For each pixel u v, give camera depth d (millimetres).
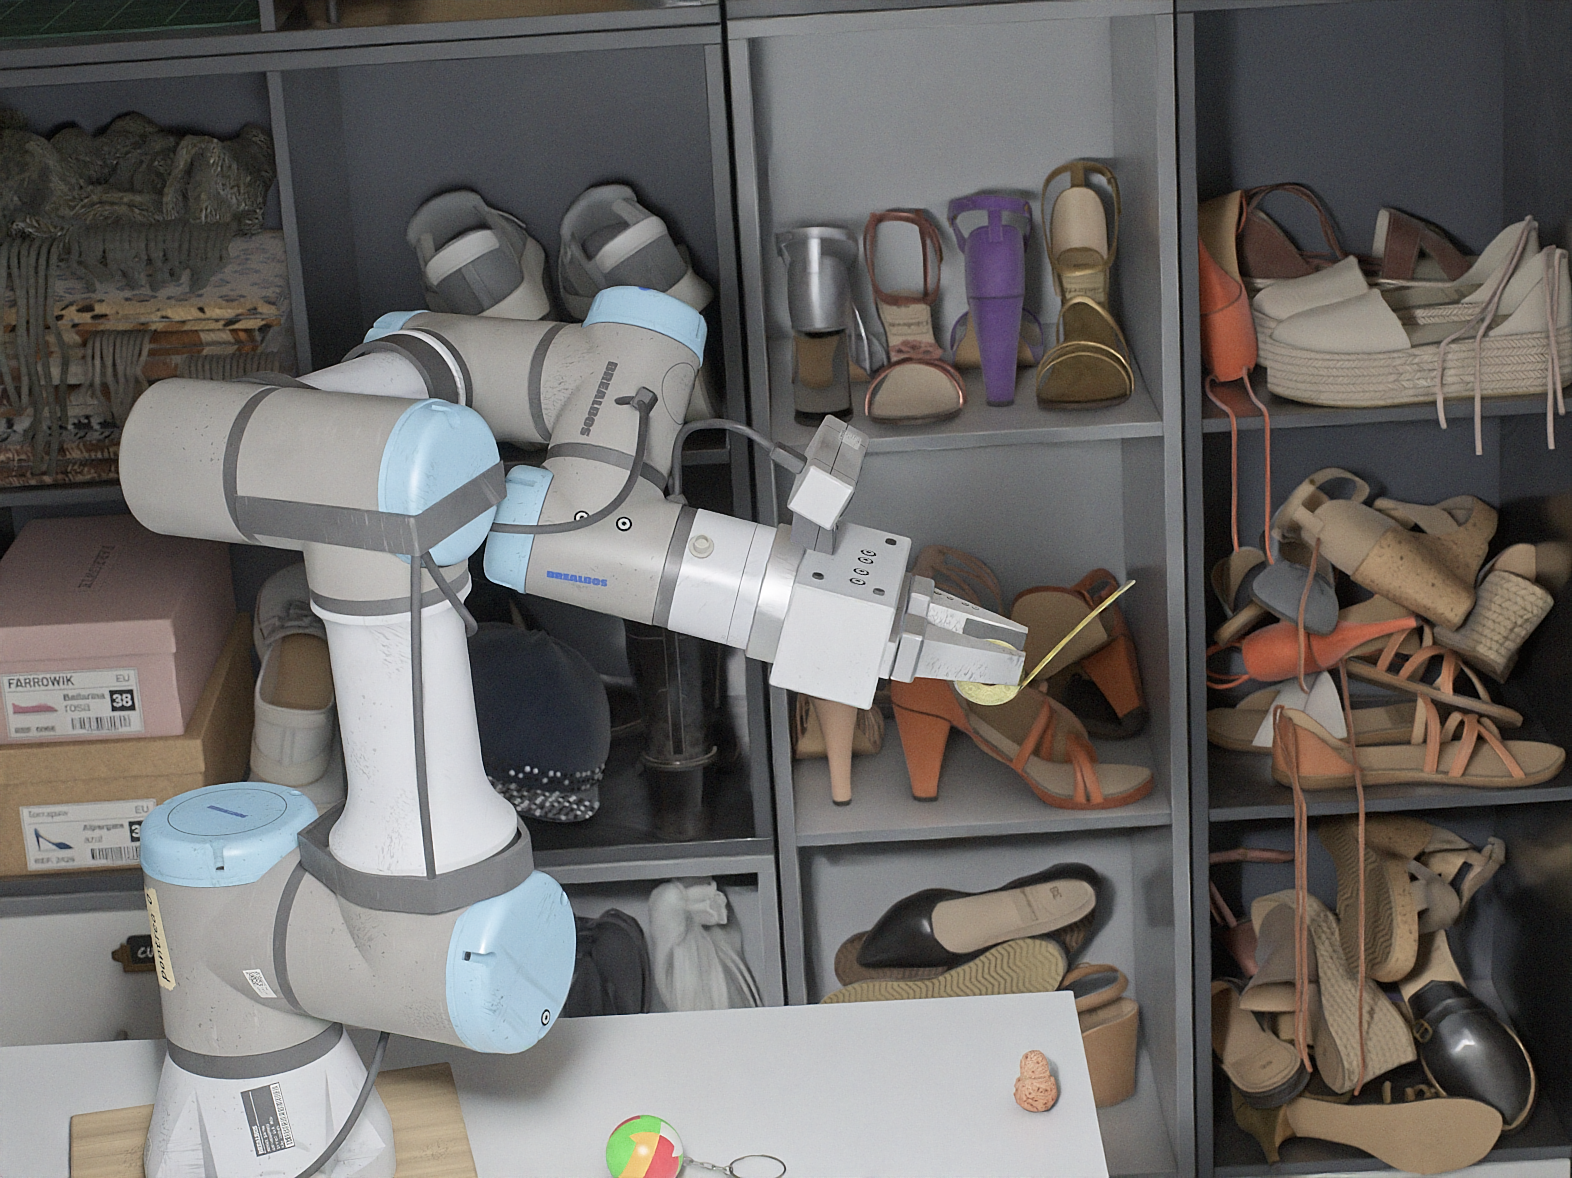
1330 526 2843
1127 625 3022
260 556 3057
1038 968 3023
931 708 2822
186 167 2657
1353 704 3021
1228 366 2784
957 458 3061
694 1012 1901
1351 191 2983
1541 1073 3039
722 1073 1827
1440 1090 2883
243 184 2669
